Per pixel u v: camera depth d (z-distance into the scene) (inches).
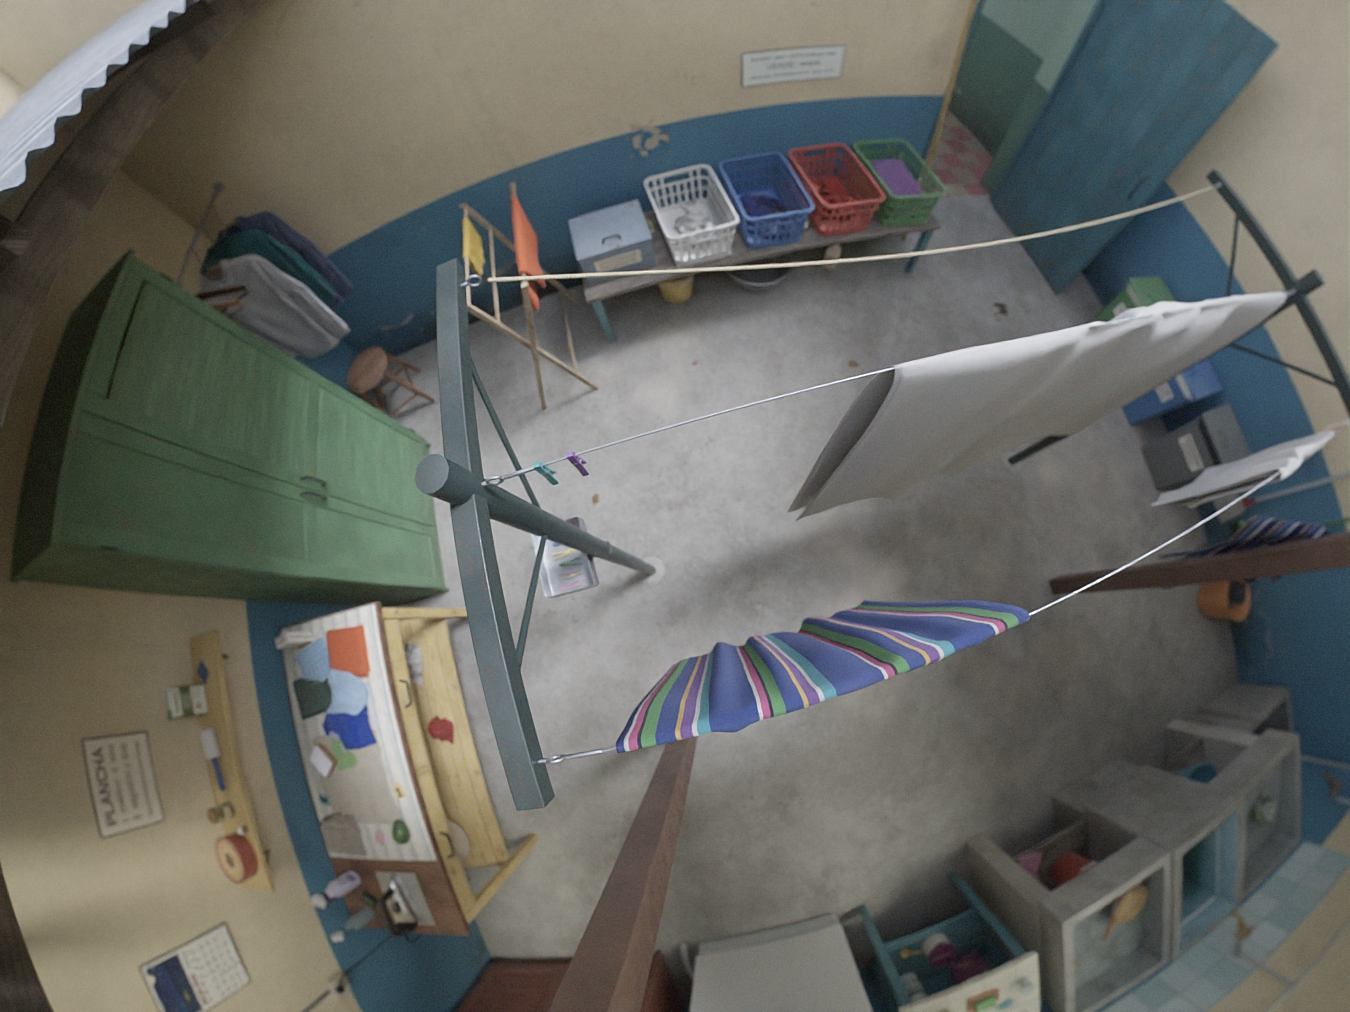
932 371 23.98
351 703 55.25
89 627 28.64
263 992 27.62
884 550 87.62
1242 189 43.27
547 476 25.21
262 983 28.40
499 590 23.13
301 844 47.68
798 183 77.27
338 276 70.53
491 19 42.61
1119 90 50.34
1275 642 58.01
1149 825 45.88
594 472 96.65
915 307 99.39
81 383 23.24
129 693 31.57
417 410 104.97
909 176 79.79
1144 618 77.22
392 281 85.61
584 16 46.29
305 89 40.41
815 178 87.89
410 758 55.18
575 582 52.49
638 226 79.19
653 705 25.90
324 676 57.30
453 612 82.40
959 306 98.61
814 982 52.53
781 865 74.98
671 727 21.11
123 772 26.74
